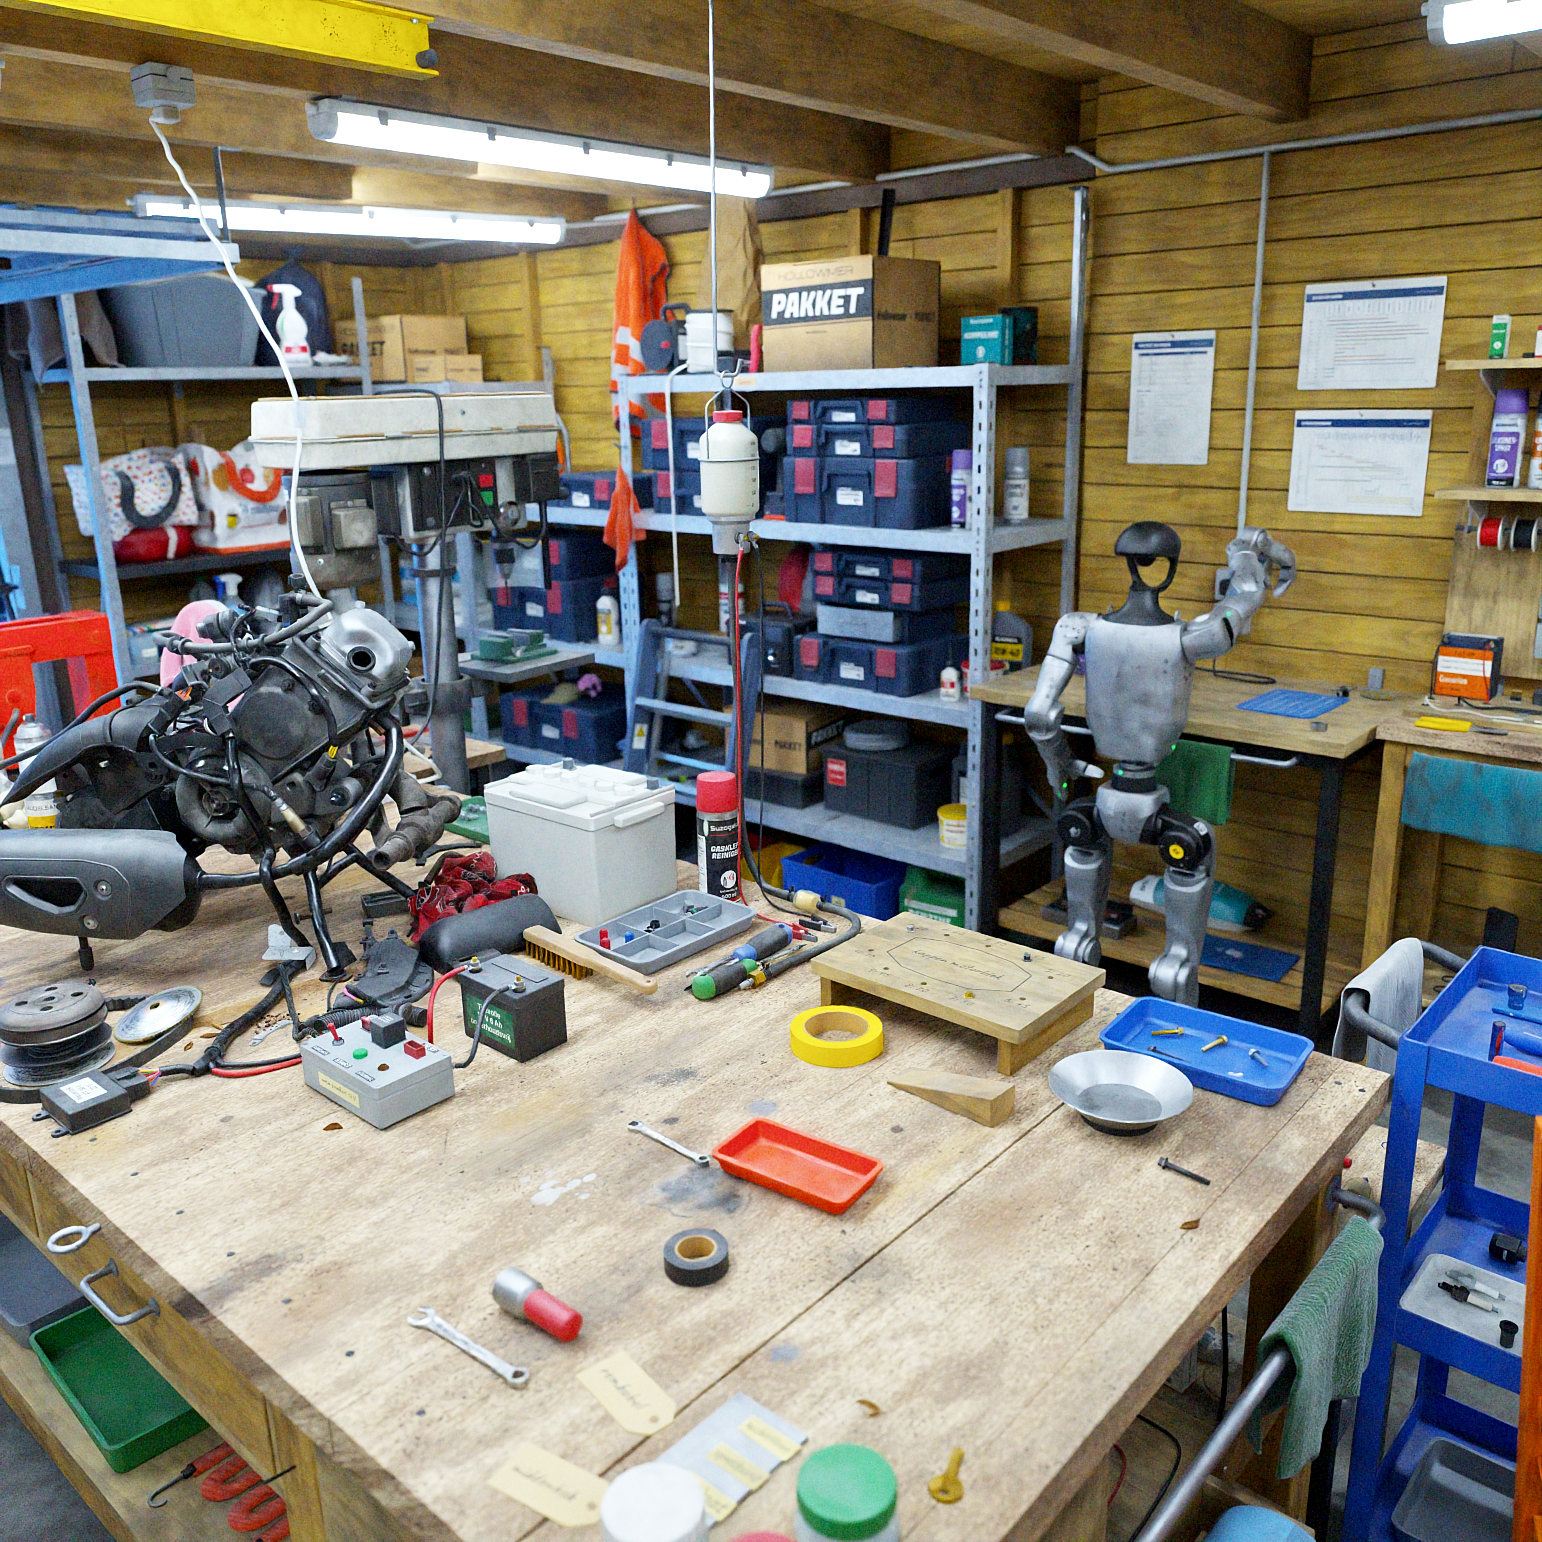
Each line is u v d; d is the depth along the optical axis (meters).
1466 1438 1.851
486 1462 0.963
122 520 4.213
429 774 2.944
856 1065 1.511
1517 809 2.547
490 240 4.907
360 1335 1.096
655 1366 1.053
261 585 4.810
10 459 4.247
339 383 5.102
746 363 3.688
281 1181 1.314
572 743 4.519
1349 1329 1.341
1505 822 2.565
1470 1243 1.730
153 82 2.230
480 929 1.798
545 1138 1.378
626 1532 0.835
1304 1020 2.894
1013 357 3.381
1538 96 2.681
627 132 3.043
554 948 1.766
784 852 4.288
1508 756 2.580
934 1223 1.224
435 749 2.702
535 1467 0.956
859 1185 1.246
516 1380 1.032
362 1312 1.123
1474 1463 1.780
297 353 4.548
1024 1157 1.325
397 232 3.892
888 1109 1.418
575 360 4.811
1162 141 3.199
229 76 2.358
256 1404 1.187
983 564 3.242
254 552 4.536
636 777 2.009
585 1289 1.145
